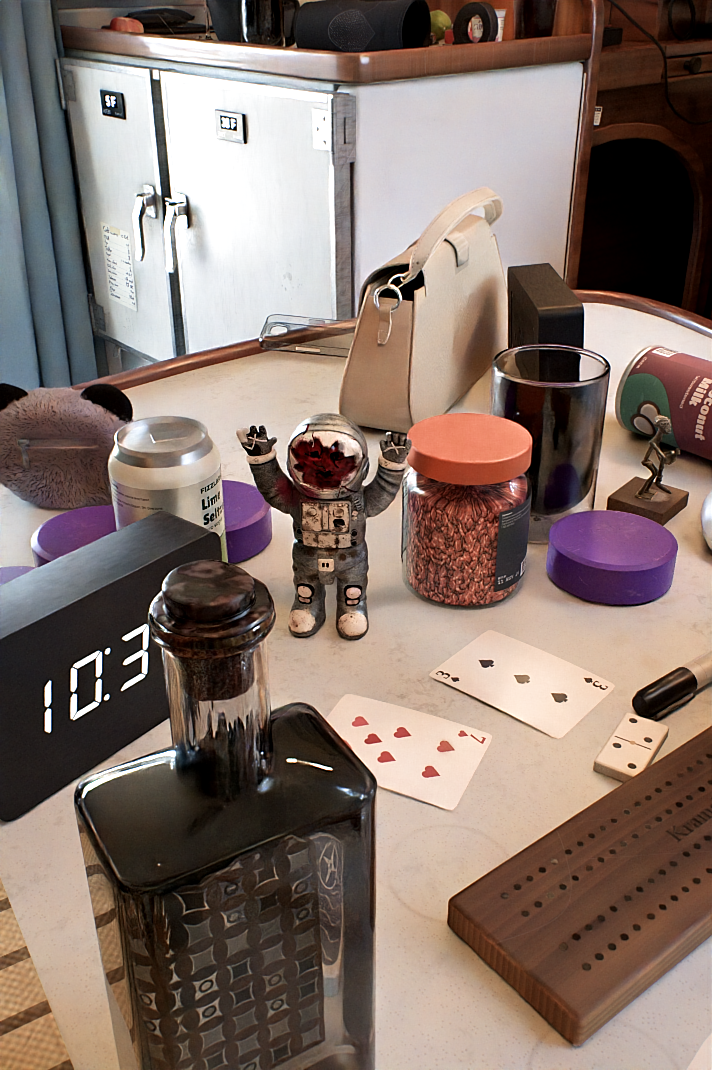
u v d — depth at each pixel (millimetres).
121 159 2213
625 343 1132
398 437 594
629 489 796
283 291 1931
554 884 453
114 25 2241
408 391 883
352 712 582
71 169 2388
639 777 511
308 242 1829
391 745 555
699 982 430
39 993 426
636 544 687
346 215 1769
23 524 779
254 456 607
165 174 2130
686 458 874
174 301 2251
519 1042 407
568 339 917
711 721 575
